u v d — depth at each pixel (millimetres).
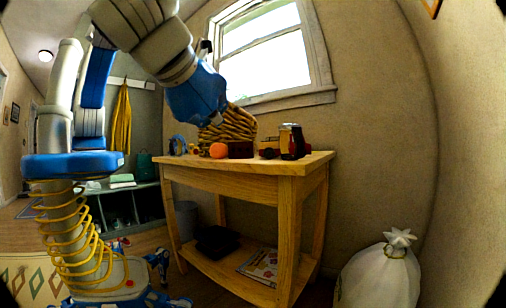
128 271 367
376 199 554
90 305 150
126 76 1292
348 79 621
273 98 822
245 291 469
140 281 365
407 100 458
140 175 1338
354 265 389
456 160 234
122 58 1277
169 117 1645
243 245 828
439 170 353
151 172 1426
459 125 212
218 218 1042
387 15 433
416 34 346
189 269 785
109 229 952
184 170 594
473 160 142
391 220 497
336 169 675
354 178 623
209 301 540
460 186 196
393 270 236
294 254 325
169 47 127
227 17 1203
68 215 234
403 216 462
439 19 148
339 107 658
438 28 178
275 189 356
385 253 298
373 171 569
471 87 121
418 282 171
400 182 488
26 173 125
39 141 186
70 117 321
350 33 579
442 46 201
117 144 1225
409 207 448
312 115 740
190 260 658
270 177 364
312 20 680
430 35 245
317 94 707
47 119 207
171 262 825
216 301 545
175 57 142
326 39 660
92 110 343
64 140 290
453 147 255
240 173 418
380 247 351
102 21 60
